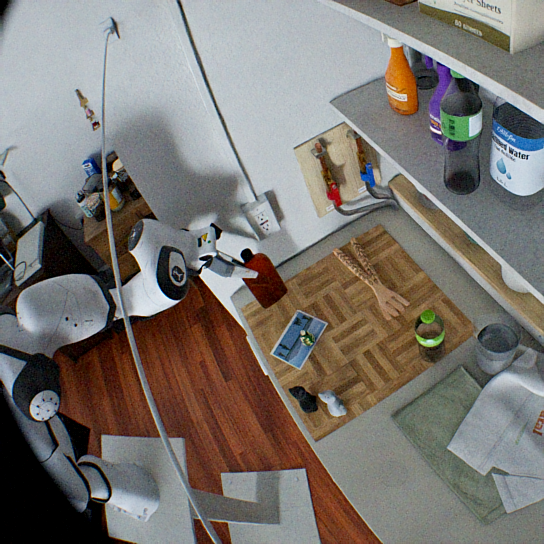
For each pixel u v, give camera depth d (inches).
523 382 34.87
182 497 27.77
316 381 37.74
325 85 38.21
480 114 25.29
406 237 49.12
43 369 14.10
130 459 29.67
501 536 26.31
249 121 35.19
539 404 34.56
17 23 43.71
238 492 56.32
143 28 23.89
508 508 27.89
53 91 58.81
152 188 31.92
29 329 14.33
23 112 54.80
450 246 44.69
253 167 38.28
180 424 65.28
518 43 19.36
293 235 46.82
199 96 30.55
